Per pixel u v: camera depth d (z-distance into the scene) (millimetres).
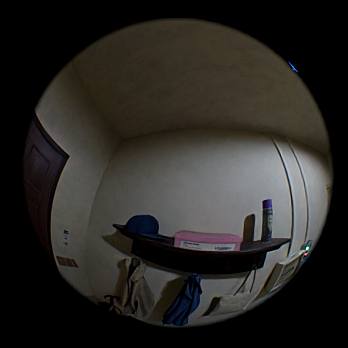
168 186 715
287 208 362
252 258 302
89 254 506
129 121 977
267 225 301
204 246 305
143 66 417
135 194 751
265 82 294
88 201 782
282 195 425
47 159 285
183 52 303
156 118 923
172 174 757
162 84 584
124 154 1066
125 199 751
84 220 677
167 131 1057
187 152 828
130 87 596
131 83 558
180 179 719
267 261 240
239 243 272
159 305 200
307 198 256
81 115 581
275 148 610
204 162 739
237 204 527
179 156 828
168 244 347
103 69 334
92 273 353
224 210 535
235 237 288
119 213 698
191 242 325
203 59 337
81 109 550
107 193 841
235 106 631
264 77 258
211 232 491
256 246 253
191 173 721
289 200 378
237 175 618
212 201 584
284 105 346
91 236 625
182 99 699
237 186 582
